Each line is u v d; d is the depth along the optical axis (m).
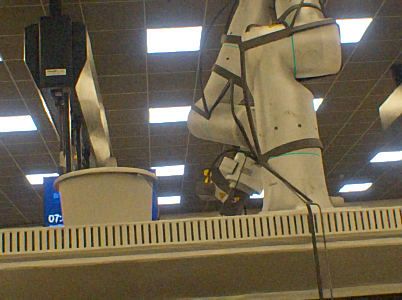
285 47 1.496
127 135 10.811
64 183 2.025
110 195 1.969
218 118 1.771
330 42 1.488
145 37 7.646
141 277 1.807
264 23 1.847
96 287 1.939
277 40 1.500
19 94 8.899
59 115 6.093
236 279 2.034
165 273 1.769
